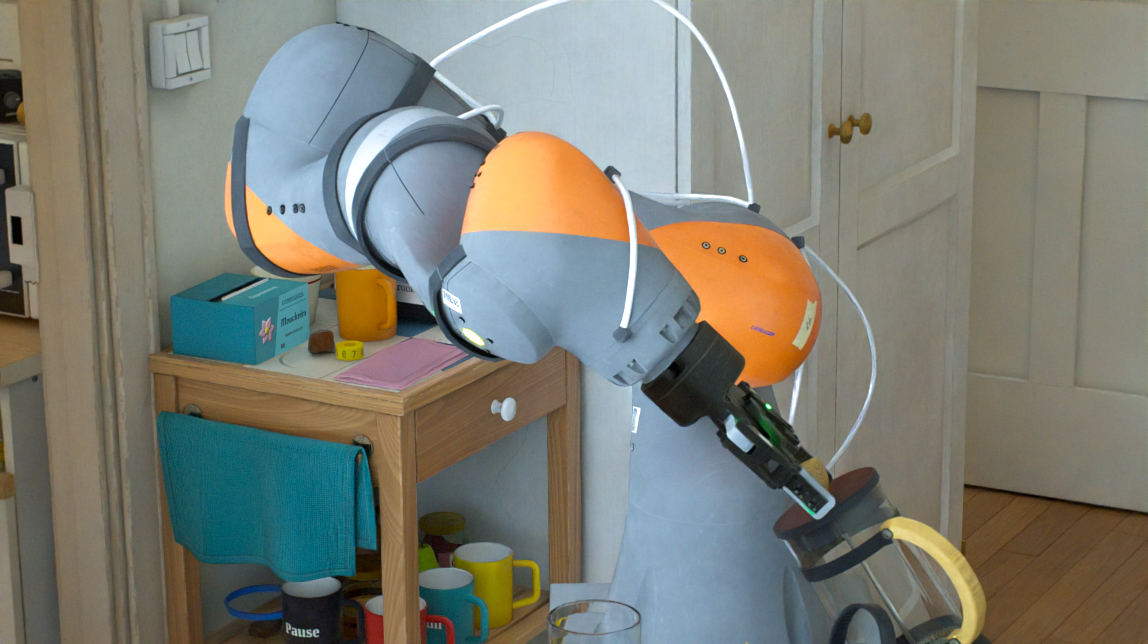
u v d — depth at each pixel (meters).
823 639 2.565
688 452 2.518
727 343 2.065
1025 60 5.038
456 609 3.404
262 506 3.262
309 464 3.188
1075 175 5.049
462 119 2.195
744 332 2.398
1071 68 4.999
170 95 3.323
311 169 2.268
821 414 3.857
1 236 3.496
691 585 2.510
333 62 2.322
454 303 2.024
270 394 3.253
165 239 3.352
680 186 3.404
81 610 3.394
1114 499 5.177
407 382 3.183
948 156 4.165
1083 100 5.004
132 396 3.309
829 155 3.762
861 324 3.956
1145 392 5.106
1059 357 5.157
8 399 3.383
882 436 4.085
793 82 3.636
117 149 3.221
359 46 2.335
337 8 3.606
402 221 2.121
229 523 3.280
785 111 3.625
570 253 1.996
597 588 2.766
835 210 3.805
